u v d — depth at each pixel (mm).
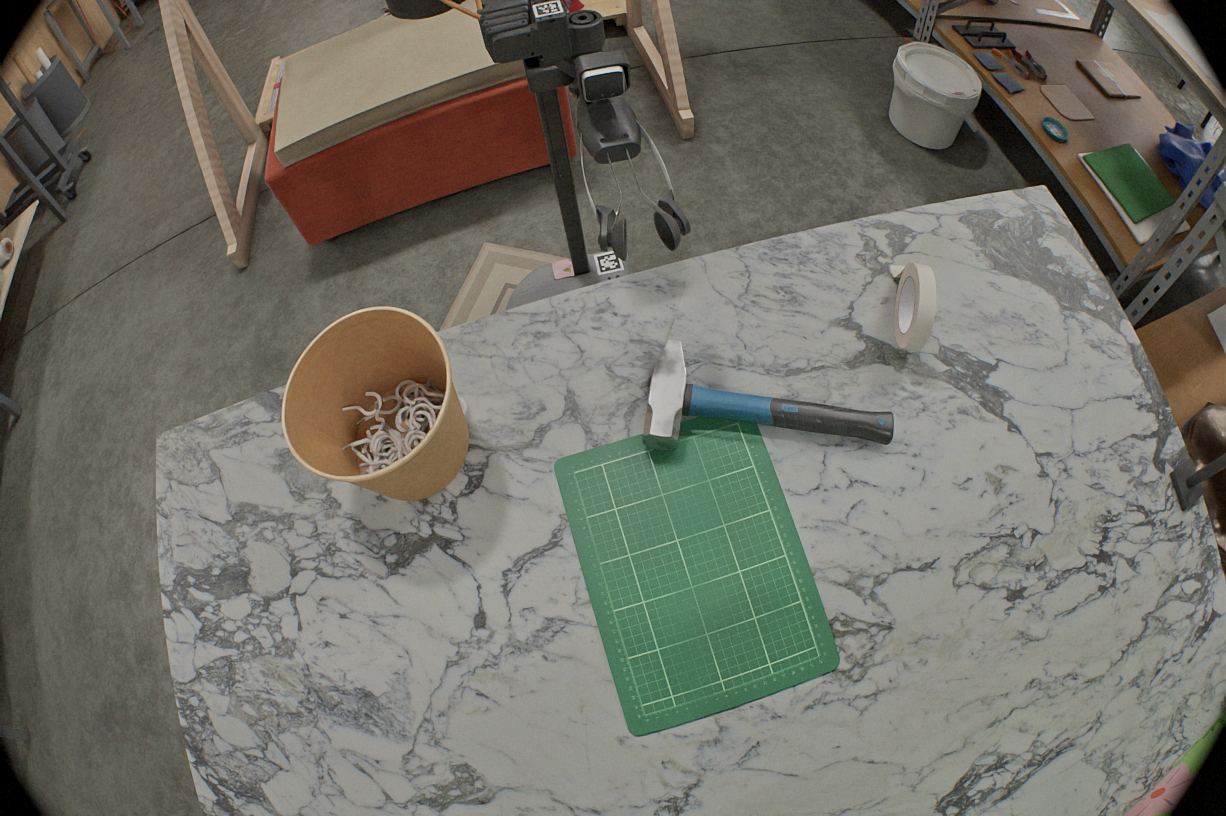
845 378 696
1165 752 444
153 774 1195
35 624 1383
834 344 713
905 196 1722
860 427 642
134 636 1367
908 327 693
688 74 2000
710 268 767
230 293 1802
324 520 680
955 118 1650
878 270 749
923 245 760
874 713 549
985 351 693
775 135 1849
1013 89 1567
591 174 1830
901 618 585
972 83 1602
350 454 687
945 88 1603
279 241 1863
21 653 1338
